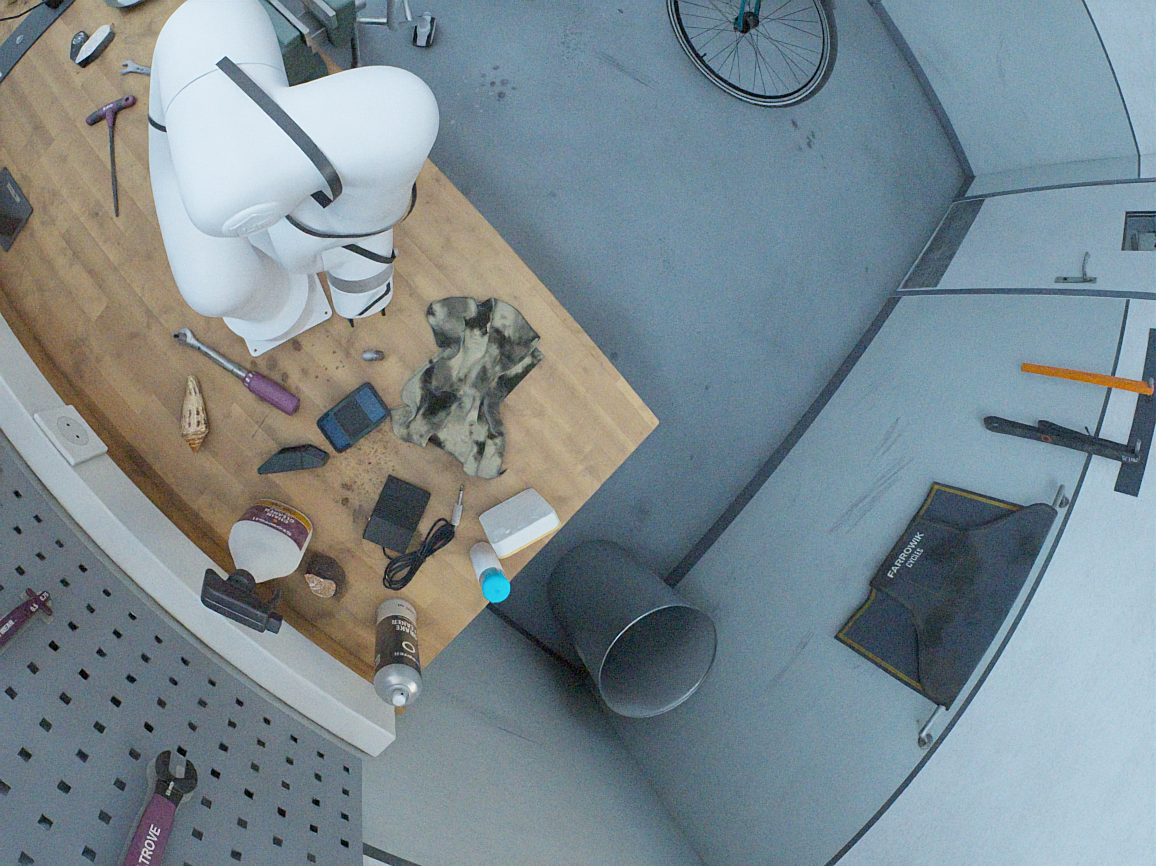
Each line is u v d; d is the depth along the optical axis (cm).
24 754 17.1
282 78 20.6
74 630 30.3
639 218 166.5
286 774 40.1
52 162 40.6
